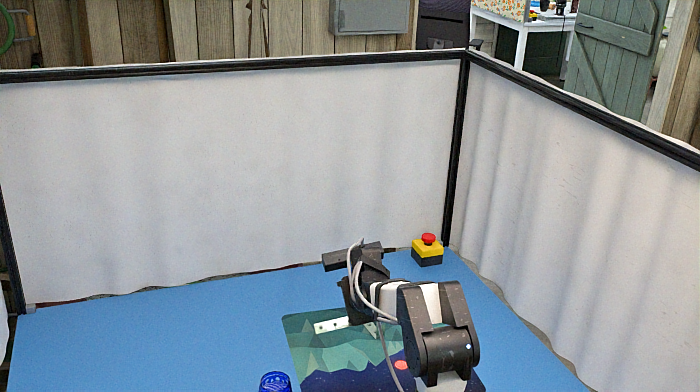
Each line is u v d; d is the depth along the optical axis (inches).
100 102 56.70
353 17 101.91
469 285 68.75
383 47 109.50
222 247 67.37
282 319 62.09
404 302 35.65
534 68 261.59
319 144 66.10
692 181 42.92
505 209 65.45
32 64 88.66
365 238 72.90
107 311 62.25
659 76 136.77
